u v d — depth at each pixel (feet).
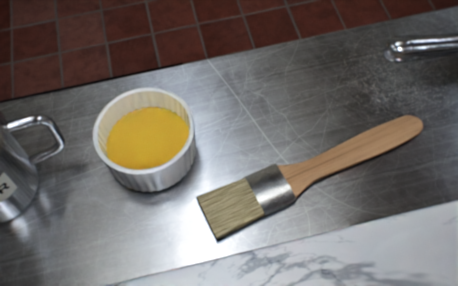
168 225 1.307
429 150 1.381
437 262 1.142
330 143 1.407
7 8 5.939
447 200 1.305
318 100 1.481
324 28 5.550
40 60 5.511
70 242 1.296
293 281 1.135
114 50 5.533
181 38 5.580
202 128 1.451
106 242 1.291
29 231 1.316
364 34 1.600
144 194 1.354
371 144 1.367
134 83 1.545
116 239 1.294
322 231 1.279
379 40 1.585
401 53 1.411
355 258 1.155
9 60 5.533
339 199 1.321
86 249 1.284
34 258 1.279
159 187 1.329
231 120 1.460
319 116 1.453
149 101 1.399
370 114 1.448
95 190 1.367
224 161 1.394
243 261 1.164
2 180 1.209
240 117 1.464
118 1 5.913
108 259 1.268
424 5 5.657
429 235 1.174
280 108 1.473
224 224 1.267
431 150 1.381
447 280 1.120
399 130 1.385
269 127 1.442
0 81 5.389
